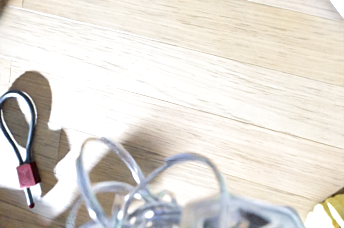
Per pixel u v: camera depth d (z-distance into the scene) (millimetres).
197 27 240
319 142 236
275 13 229
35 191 285
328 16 223
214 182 254
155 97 253
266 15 230
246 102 241
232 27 236
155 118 256
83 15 256
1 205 294
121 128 262
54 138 274
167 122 254
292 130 238
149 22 247
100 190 57
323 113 232
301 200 243
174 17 243
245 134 244
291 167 241
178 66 247
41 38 265
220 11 236
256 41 234
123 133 262
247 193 250
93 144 268
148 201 62
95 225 52
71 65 263
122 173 267
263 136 242
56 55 264
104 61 257
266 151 243
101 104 262
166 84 250
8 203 292
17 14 266
